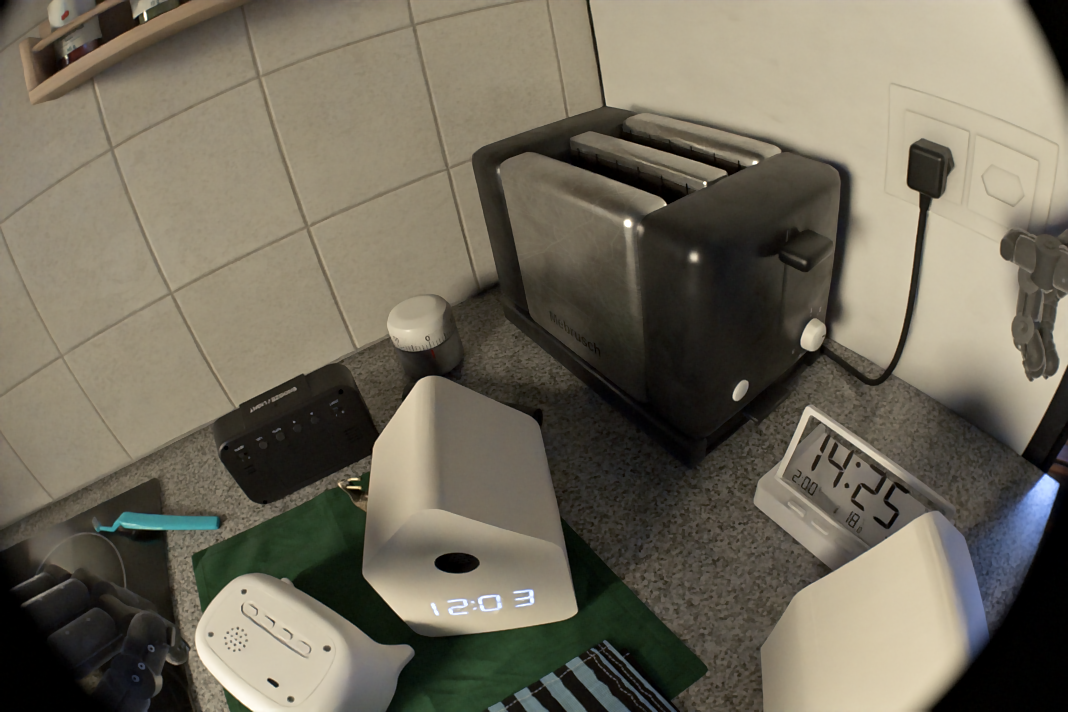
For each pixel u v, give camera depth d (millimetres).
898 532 153
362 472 418
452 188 546
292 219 471
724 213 283
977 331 288
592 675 244
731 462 359
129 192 374
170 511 395
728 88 431
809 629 161
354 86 452
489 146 455
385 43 450
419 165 518
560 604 269
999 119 212
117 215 374
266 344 502
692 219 284
